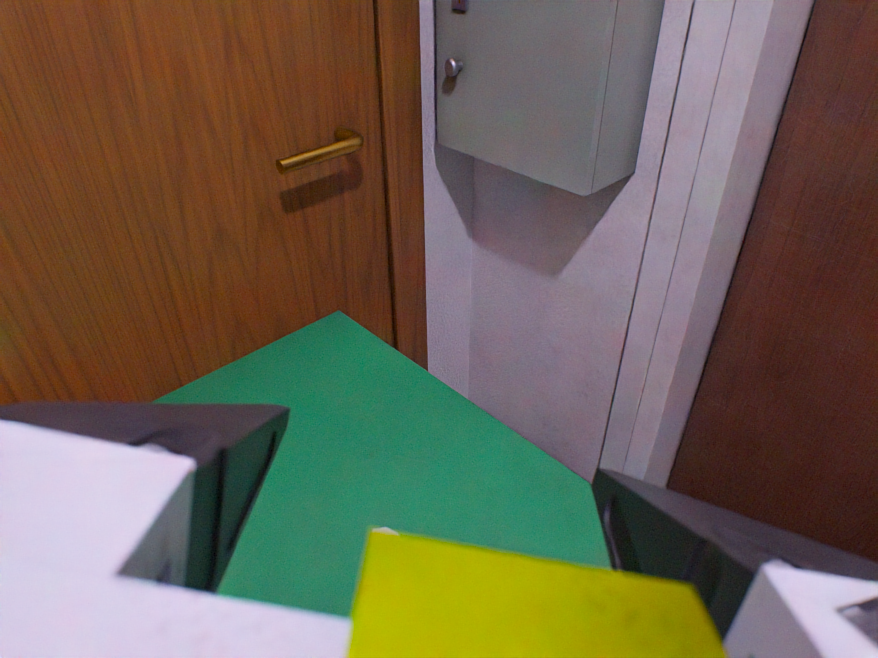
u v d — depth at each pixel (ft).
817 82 2.325
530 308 3.536
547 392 3.732
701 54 2.235
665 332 2.867
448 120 2.850
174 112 2.121
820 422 2.885
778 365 2.927
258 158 2.422
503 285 3.625
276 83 2.341
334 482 1.879
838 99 2.297
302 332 2.503
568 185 2.501
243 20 2.152
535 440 4.019
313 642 0.168
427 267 3.485
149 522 0.201
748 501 3.384
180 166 2.216
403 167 2.947
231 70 2.198
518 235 3.366
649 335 2.943
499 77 2.530
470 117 2.741
